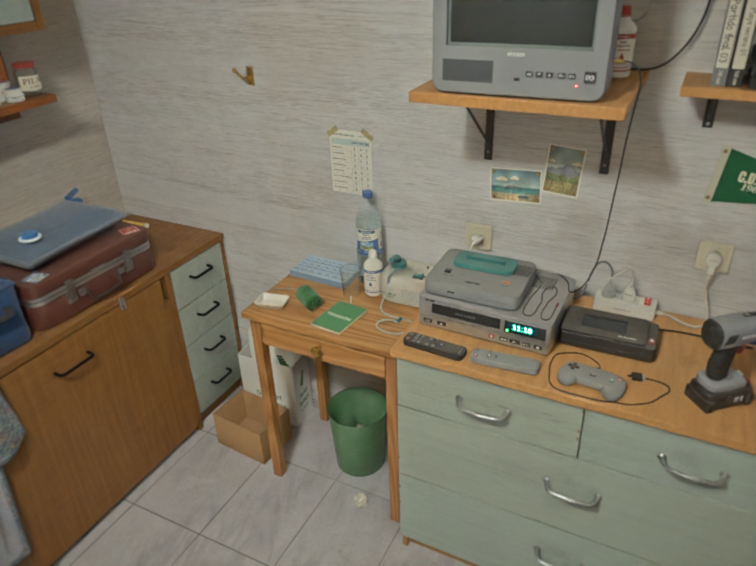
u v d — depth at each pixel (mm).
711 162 1548
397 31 1756
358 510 2177
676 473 1380
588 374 1482
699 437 1348
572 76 1228
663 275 1731
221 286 2489
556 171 1732
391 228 2070
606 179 1682
